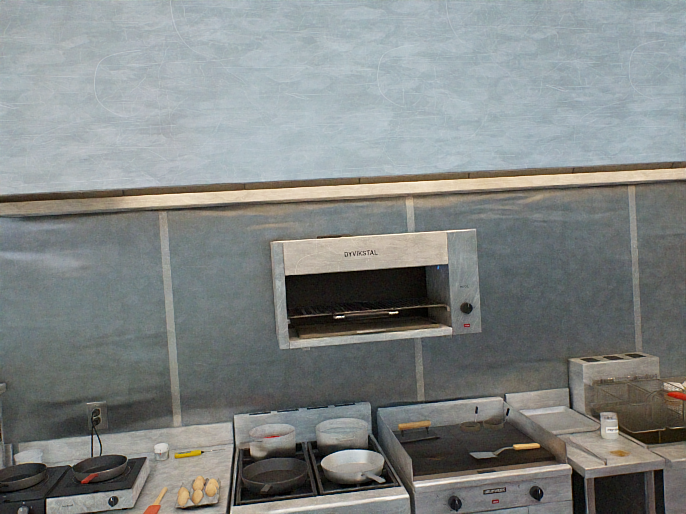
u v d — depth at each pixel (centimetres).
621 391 300.4
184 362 289.4
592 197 315.5
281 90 185.4
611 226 317.3
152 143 180.6
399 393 303.9
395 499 223.0
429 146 192.0
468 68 193.2
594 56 198.9
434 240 263.0
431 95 191.8
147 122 180.3
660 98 202.3
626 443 259.7
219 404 292.0
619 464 238.2
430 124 191.9
